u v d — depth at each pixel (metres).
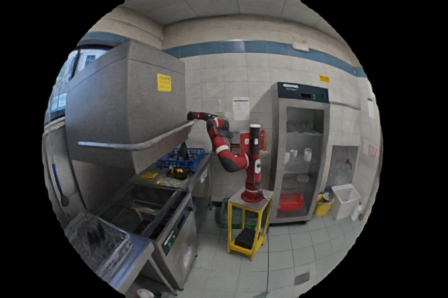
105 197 1.145
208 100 2.150
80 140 0.691
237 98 2.064
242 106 2.079
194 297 0.945
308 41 1.590
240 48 1.869
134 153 0.629
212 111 2.179
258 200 1.330
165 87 0.866
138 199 1.523
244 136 1.252
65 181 0.725
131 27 1.247
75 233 0.581
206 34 1.892
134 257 0.624
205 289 1.069
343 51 1.380
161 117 0.850
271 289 0.938
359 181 1.688
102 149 0.656
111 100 0.578
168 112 0.927
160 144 0.850
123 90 0.555
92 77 0.572
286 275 1.079
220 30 1.839
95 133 0.644
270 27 1.674
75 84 0.611
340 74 1.587
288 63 1.790
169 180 1.551
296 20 1.450
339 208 1.617
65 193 0.699
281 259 1.348
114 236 0.735
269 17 1.610
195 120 1.833
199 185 2.510
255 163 1.283
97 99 0.594
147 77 0.679
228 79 2.024
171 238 0.948
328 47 1.499
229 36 1.847
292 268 1.154
